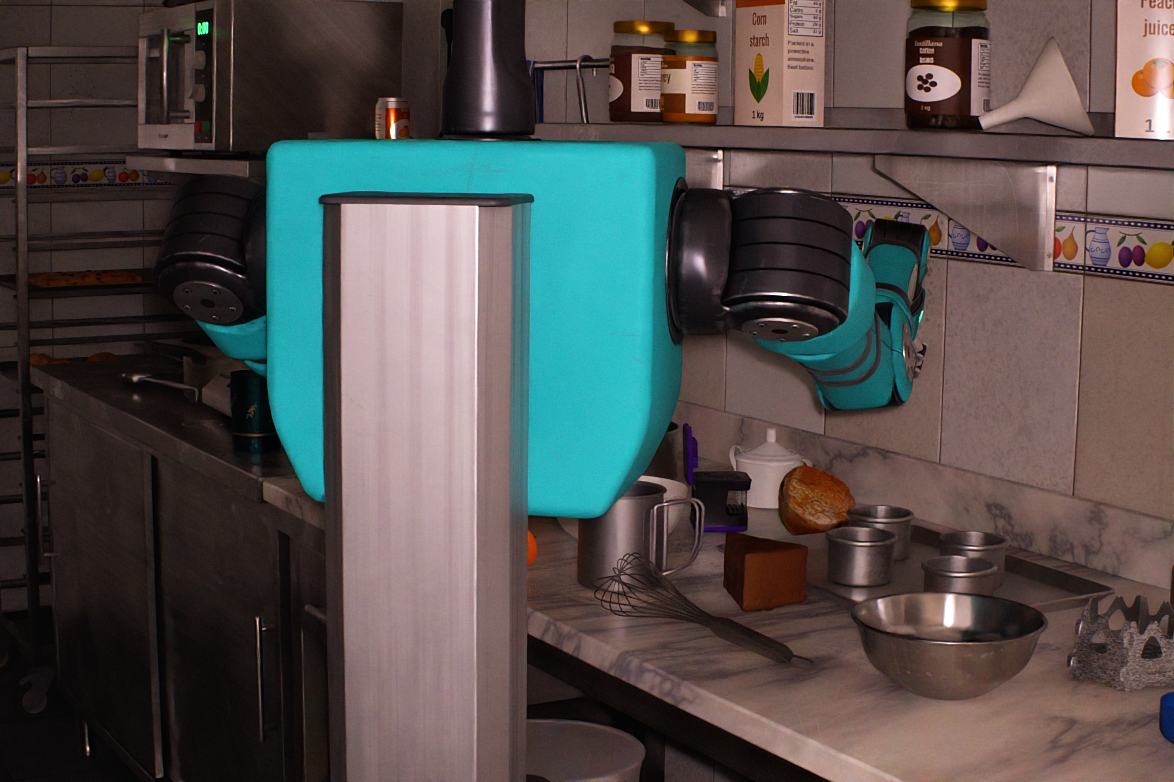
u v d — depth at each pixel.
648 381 1.320
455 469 1.242
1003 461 2.380
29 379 4.156
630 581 2.068
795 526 2.327
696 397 2.994
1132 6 1.846
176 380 3.727
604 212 1.304
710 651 1.851
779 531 2.409
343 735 1.290
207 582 3.142
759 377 2.840
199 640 3.206
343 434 1.255
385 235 1.228
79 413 3.703
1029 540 2.300
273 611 2.867
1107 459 2.217
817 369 1.554
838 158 2.635
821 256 1.359
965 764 1.515
